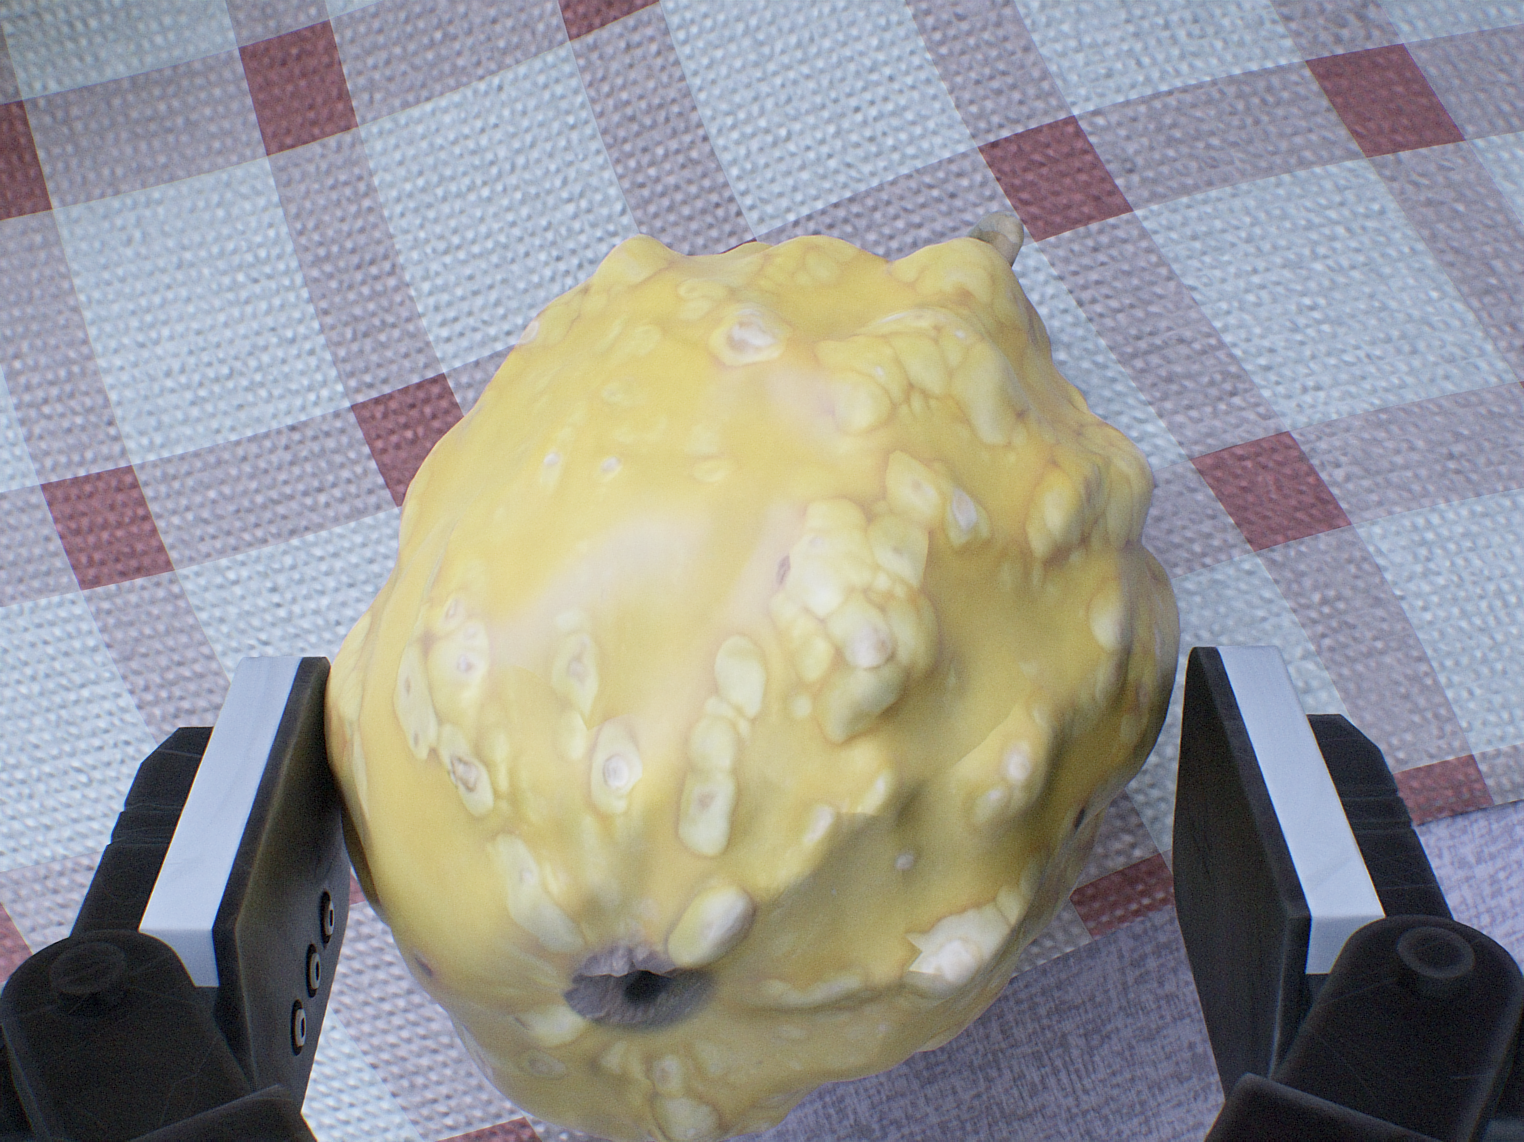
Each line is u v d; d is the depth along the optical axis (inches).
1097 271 8.57
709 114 8.53
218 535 8.57
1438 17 8.52
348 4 8.51
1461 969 5.22
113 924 5.87
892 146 8.55
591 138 8.53
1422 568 8.62
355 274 8.54
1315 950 5.63
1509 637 8.64
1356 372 8.59
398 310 8.55
